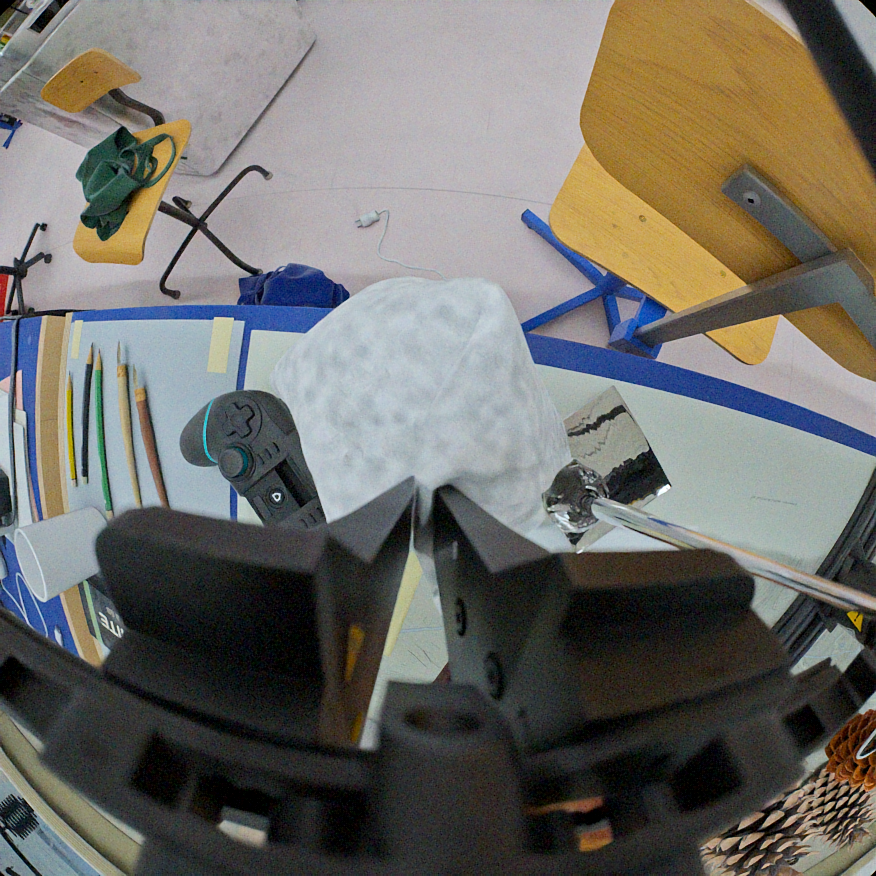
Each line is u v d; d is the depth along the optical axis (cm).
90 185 46.4
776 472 20.7
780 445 20.4
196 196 99.9
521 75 81.8
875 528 18.2
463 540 7.3
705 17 5.3
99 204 48.8
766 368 85.4
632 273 42.2
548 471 13.9
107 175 48.7
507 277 92.9
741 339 40.7
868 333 13.1
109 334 25.9
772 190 11.4
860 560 16.7
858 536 17.5
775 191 11.4
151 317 25.2
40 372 28.5
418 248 94.6
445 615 8.5
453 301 11.7
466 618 6.8
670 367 21.1
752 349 40.5
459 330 11.8
